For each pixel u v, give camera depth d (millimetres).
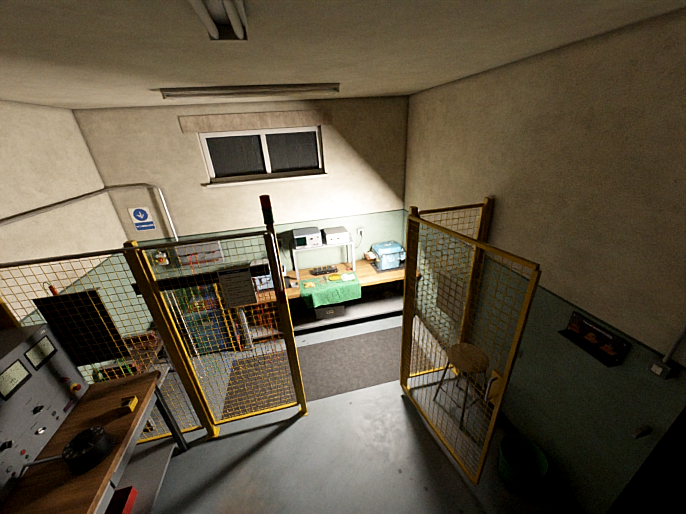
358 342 3299
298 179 3138
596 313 1429
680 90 1018
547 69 1489
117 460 1441
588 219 1399
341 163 3174
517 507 1804
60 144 2262
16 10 700
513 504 1819
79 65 1190
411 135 3101
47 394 1563
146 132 2635
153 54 1109
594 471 1569
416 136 2994
